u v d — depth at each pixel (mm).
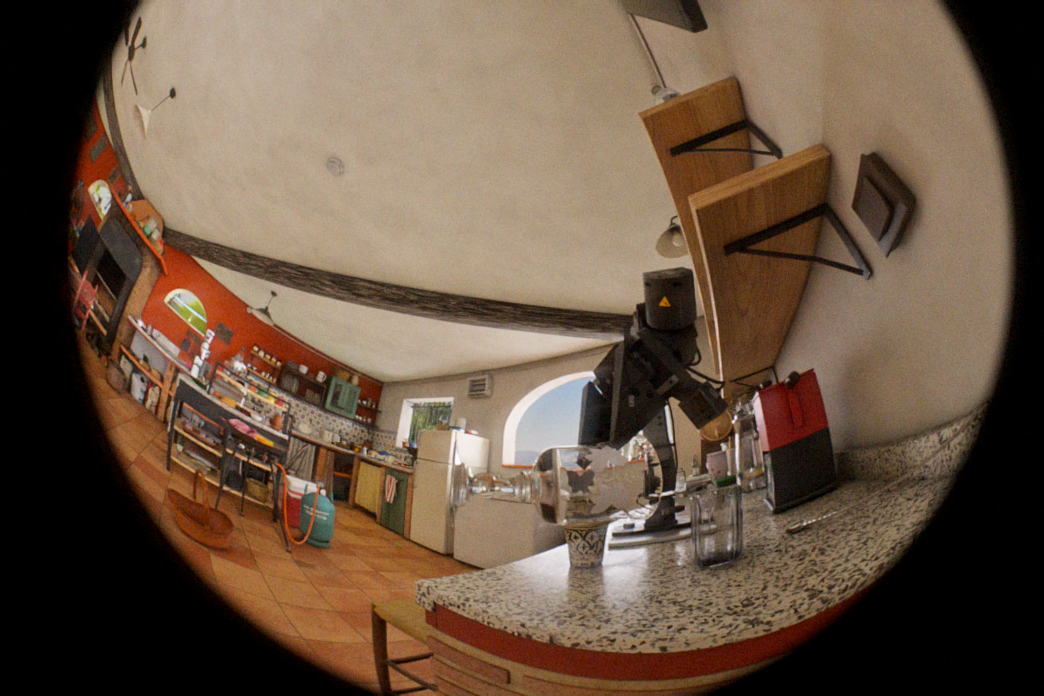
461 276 2200
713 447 1587
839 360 323
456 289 2331
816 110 234
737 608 55
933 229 85
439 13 909
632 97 1198
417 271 2169
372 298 2171
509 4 902
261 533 615
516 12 929
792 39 201
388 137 1342
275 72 942
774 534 164
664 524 351
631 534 355
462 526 1850
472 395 3484
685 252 1482
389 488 2426
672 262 2046
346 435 3643
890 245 146
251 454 840
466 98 1217
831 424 338
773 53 261
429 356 3493
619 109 1247
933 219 83
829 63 162
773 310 516
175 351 1534
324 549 949
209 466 791
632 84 1151
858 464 175
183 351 1677
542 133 1356
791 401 335
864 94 132
